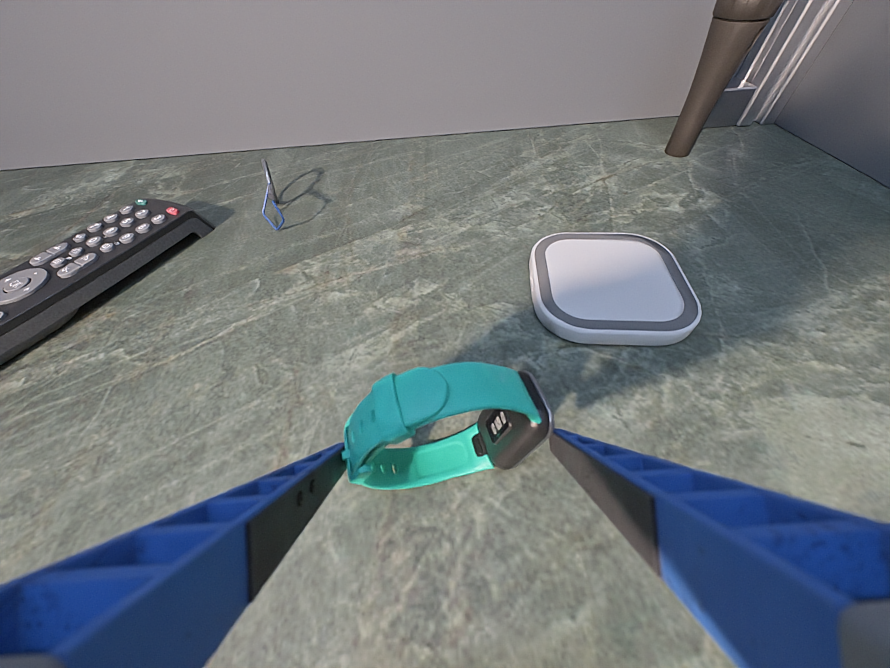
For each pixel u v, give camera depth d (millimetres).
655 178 299
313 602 123
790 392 165
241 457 158
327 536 136
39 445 167
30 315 199
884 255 223
